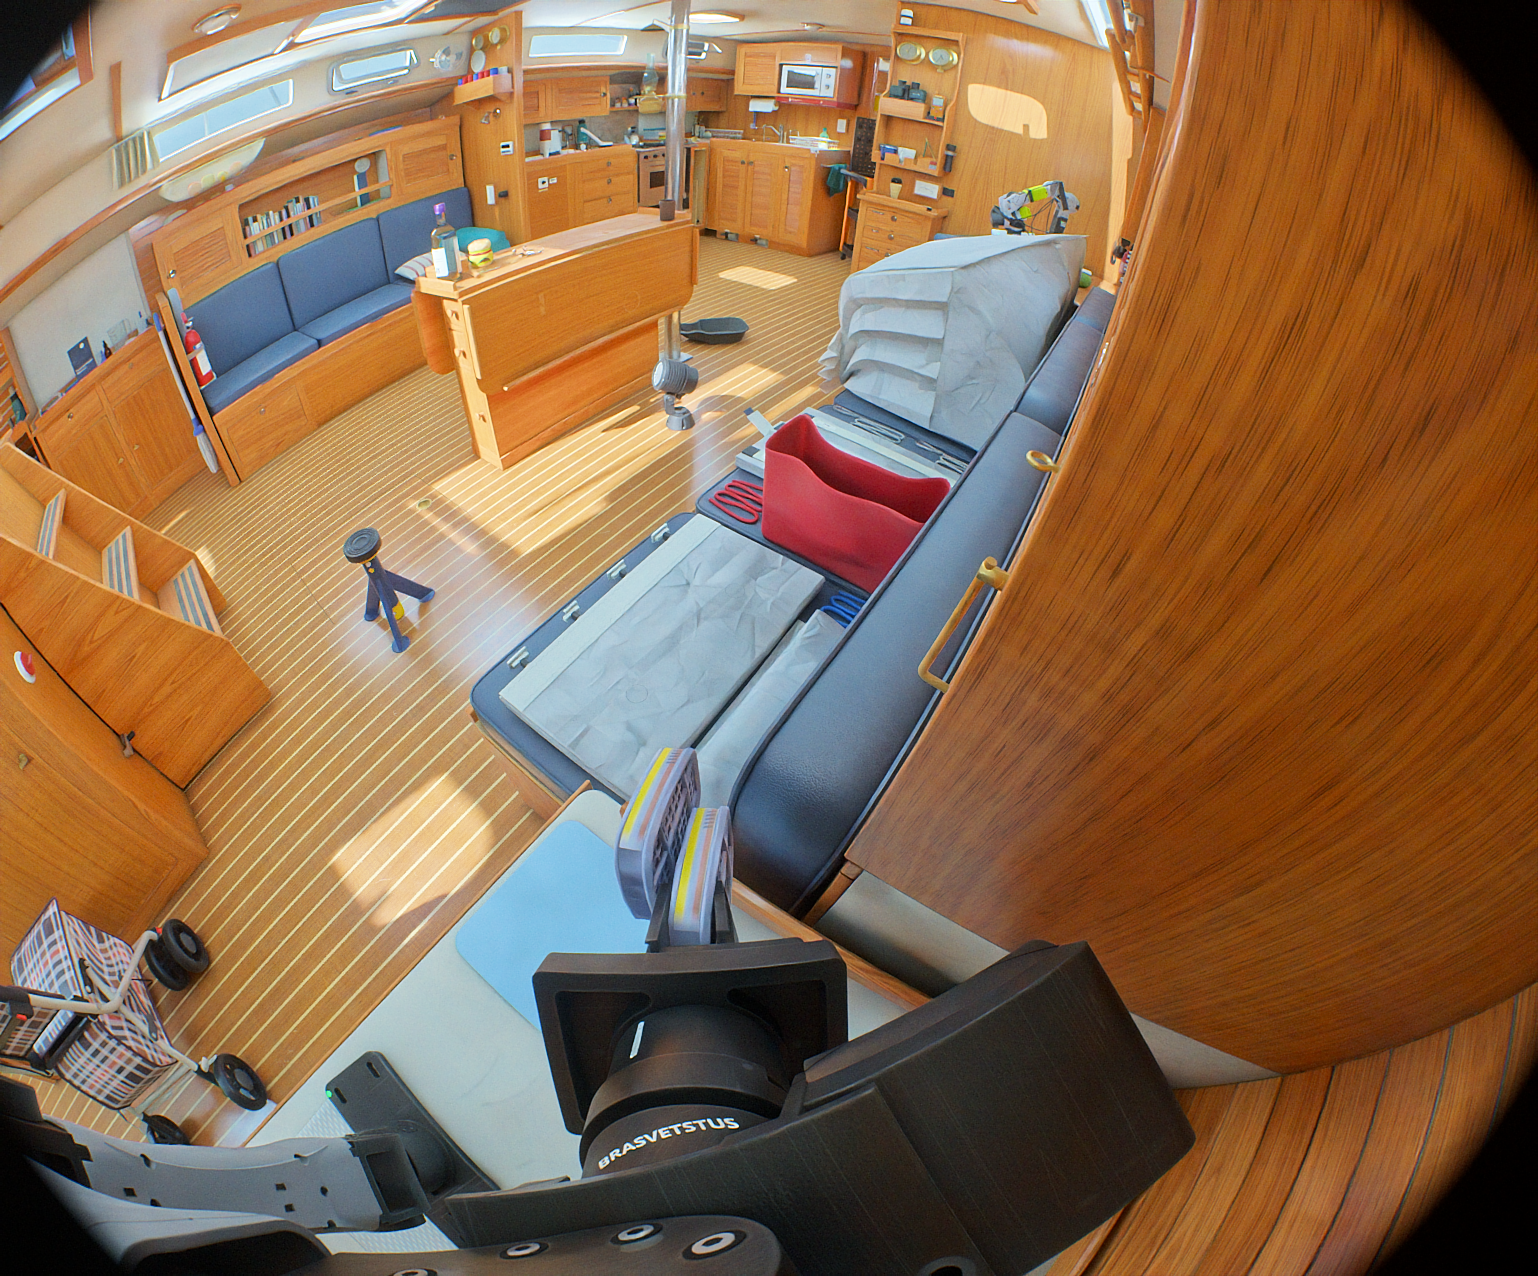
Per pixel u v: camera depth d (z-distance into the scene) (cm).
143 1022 44.8
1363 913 10.7
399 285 240.7
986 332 115.5
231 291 168.0
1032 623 15.1
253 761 115.4
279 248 182.2
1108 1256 17.7
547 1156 27.9
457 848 111.7
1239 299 6.9
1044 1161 5.6
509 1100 30.6
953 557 49.0
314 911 95.0
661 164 339.7
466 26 156.0
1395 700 7.9
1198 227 6.6
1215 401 8.5
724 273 355.3
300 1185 10.9
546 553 170.7
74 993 29.5
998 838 22.3
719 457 206.5
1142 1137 5.3
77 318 106.7
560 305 169.1
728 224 408.2
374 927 96.3
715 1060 11.7
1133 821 16.8
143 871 74.8
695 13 206.0
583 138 319.5
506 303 151.0
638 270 187.9
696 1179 5.4
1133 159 149.8
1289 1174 10.5
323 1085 27.1
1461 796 6.5
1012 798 20.2
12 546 41.4
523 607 156.8
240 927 86.6
